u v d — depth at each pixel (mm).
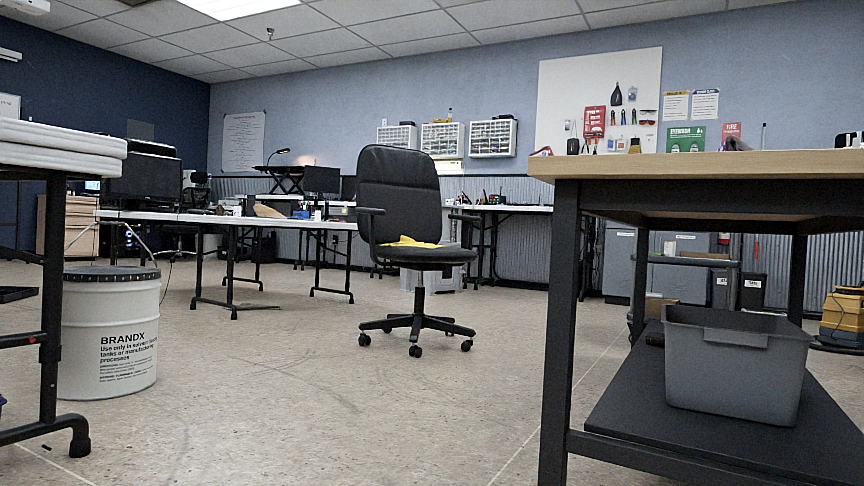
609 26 5099
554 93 5366
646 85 4877
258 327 2805
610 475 1268
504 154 5474
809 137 4321
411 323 2580
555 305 1025
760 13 4499
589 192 1004
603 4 4628
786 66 4403
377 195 2698
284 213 7233
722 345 1103
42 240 5957
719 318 1420
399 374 2047
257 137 7531
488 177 5722
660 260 2785
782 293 4388
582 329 3265
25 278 4278
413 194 2817
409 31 5500
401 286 4811
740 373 1092
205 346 2330
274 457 1270
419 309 2581
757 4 4472
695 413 1126
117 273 1702
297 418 1530
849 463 903
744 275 4078
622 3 4589
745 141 4545
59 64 6177
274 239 7150
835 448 968
